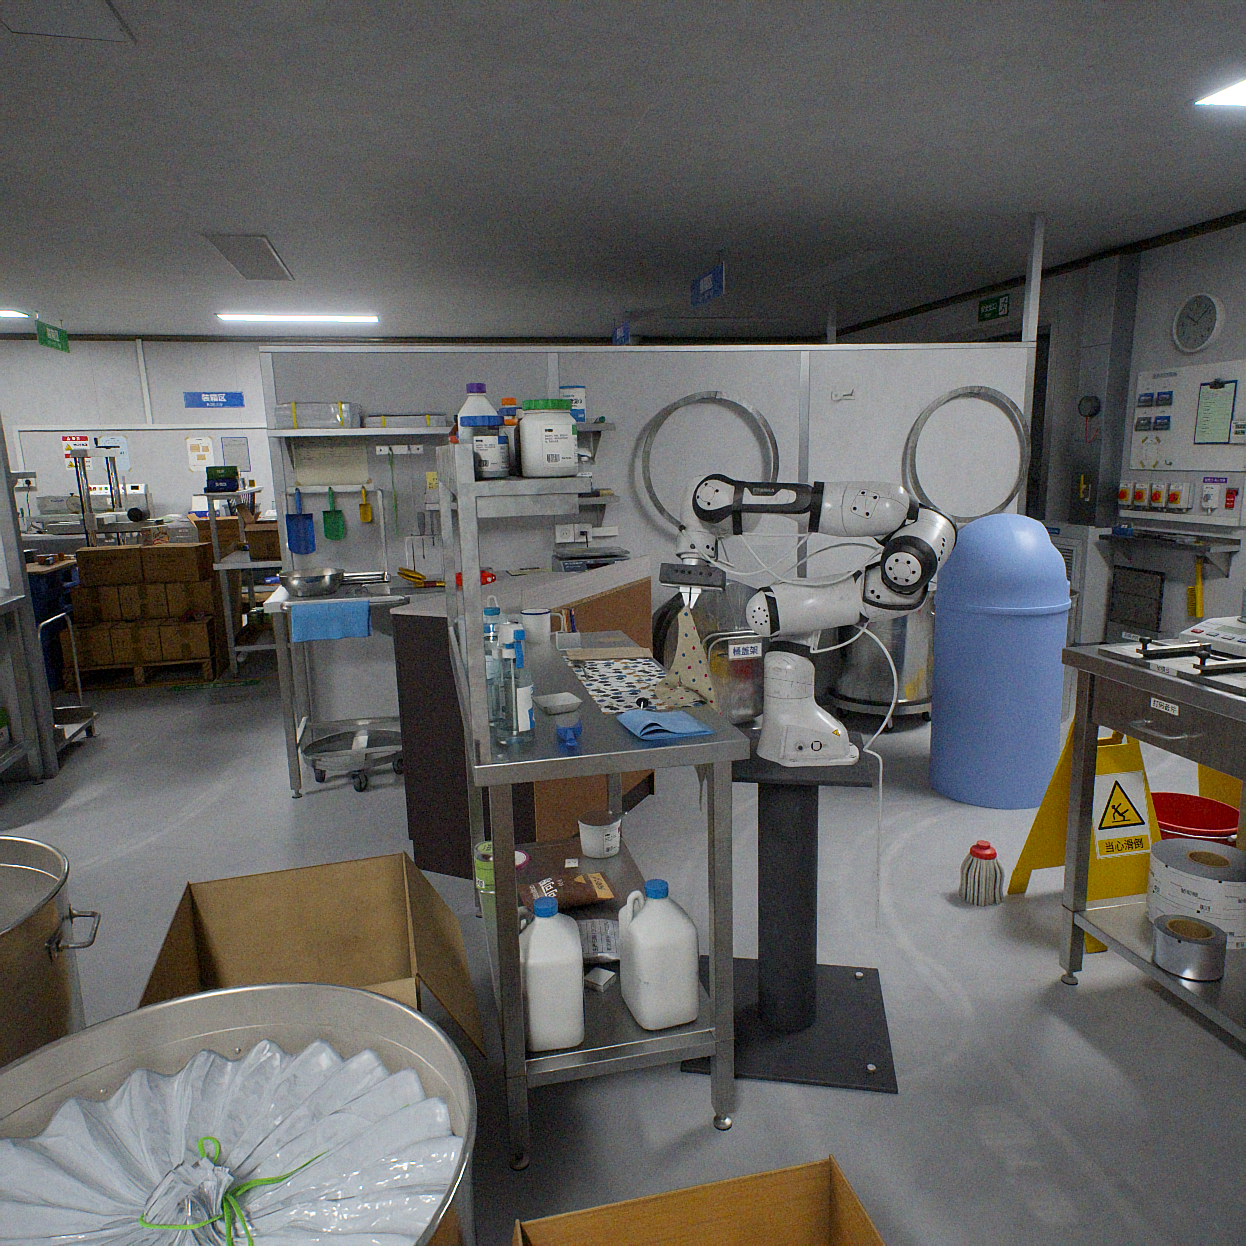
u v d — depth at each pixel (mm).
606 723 1801
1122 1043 2107
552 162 3516
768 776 1937
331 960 2147
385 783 3849
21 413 8153
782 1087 1982
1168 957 2019
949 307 7301
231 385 8471
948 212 4497
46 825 3526
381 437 4072
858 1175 1747
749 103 2974
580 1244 1112
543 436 1542
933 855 3052
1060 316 6100
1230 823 2740
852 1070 2012
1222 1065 2033
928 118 3175
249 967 2097
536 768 1605
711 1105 1934
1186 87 3006
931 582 4411
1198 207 4624
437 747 2918
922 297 7169
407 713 2945
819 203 4236
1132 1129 1852
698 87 2829
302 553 4028
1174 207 4600
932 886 2843
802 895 2084
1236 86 2995
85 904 2893
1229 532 4968
